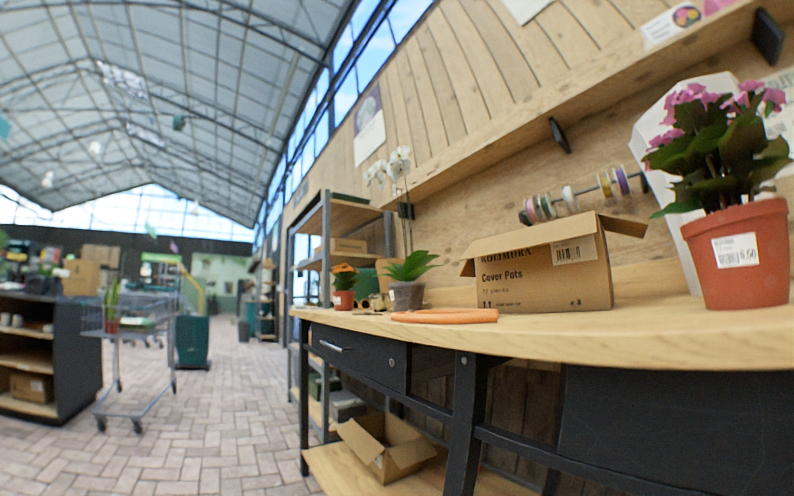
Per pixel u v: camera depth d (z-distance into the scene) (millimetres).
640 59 241
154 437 1098
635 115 355
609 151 454
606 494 302
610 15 321
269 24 2989
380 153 1818
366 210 1636
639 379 112
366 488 702
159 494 672
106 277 10187
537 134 654
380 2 1626
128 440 987
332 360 775
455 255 1099
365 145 2032
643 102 321
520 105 743
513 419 704
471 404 289
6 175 5199
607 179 423
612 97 388
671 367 75
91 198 10271
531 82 689
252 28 2839
